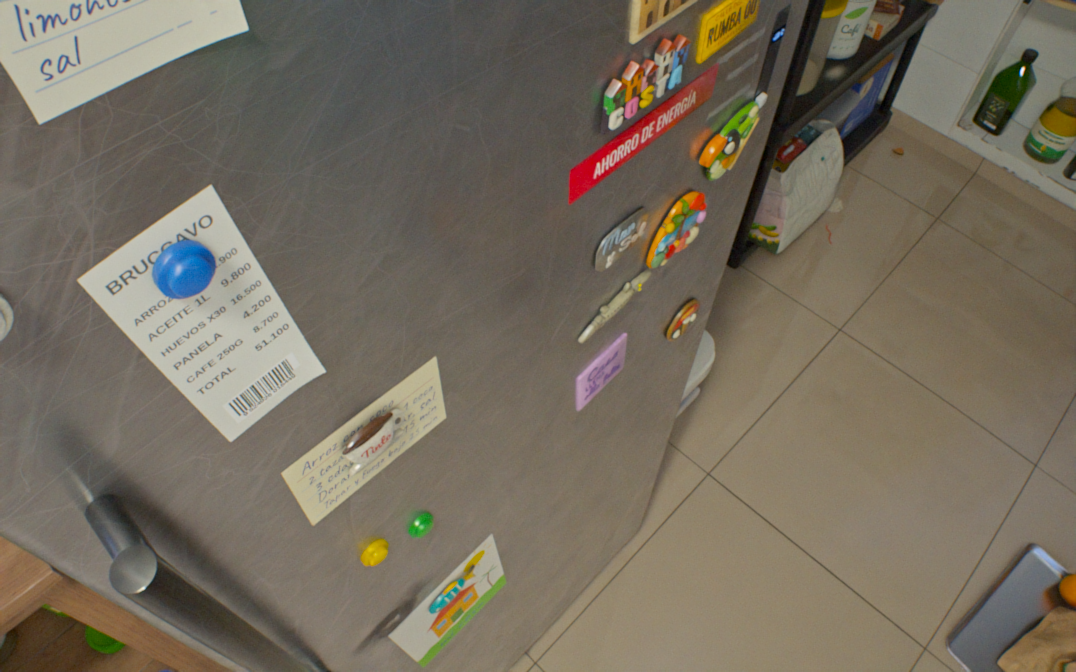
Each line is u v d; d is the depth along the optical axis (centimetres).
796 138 192.6
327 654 65.3
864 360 194.2
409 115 33.0
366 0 27.6
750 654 152.6
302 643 59.7
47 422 27.9
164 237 27.2
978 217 224.5
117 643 127.4
